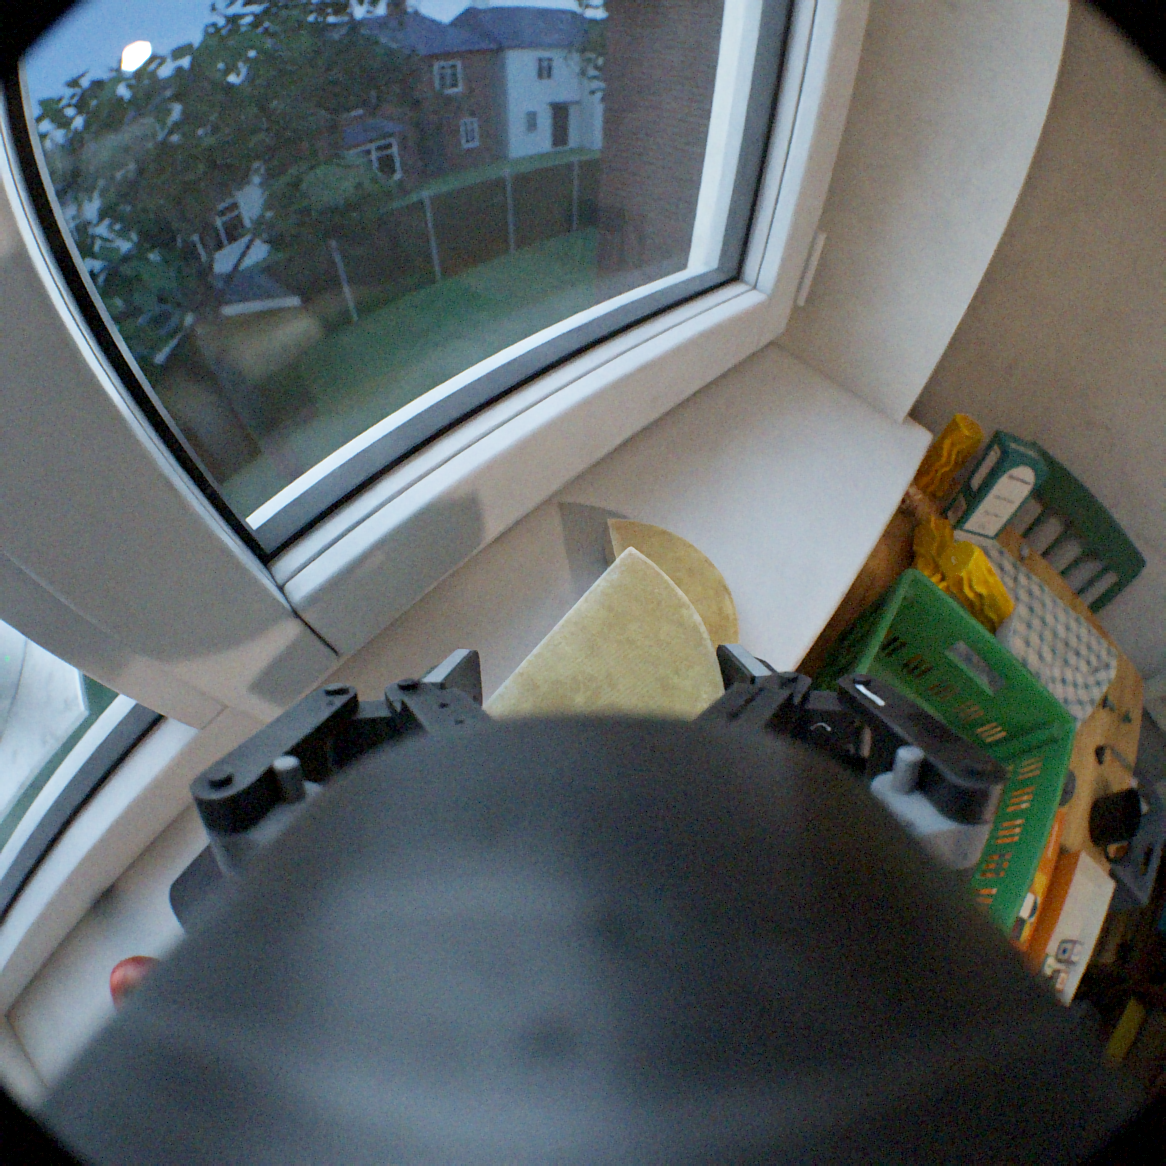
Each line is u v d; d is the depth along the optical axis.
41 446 0.068
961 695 0.452
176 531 0.124
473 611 0.309
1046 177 0.314
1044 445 0.641
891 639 0.512
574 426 0.275
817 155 0.237
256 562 0.187
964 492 0.614
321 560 0.209
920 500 0.648
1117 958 0.494
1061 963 0.290
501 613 0.309
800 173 0.251
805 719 0.105
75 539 0.091
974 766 0.056
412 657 0.292
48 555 0.083
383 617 0.252
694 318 0.320
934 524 0.598
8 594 0.083
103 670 0.137
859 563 0.336
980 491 0.568
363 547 0.213
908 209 0.269
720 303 0.338
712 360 0.350
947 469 0.639
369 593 0.231
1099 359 0.444
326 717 0.093
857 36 0.144
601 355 0.289
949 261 0.275
